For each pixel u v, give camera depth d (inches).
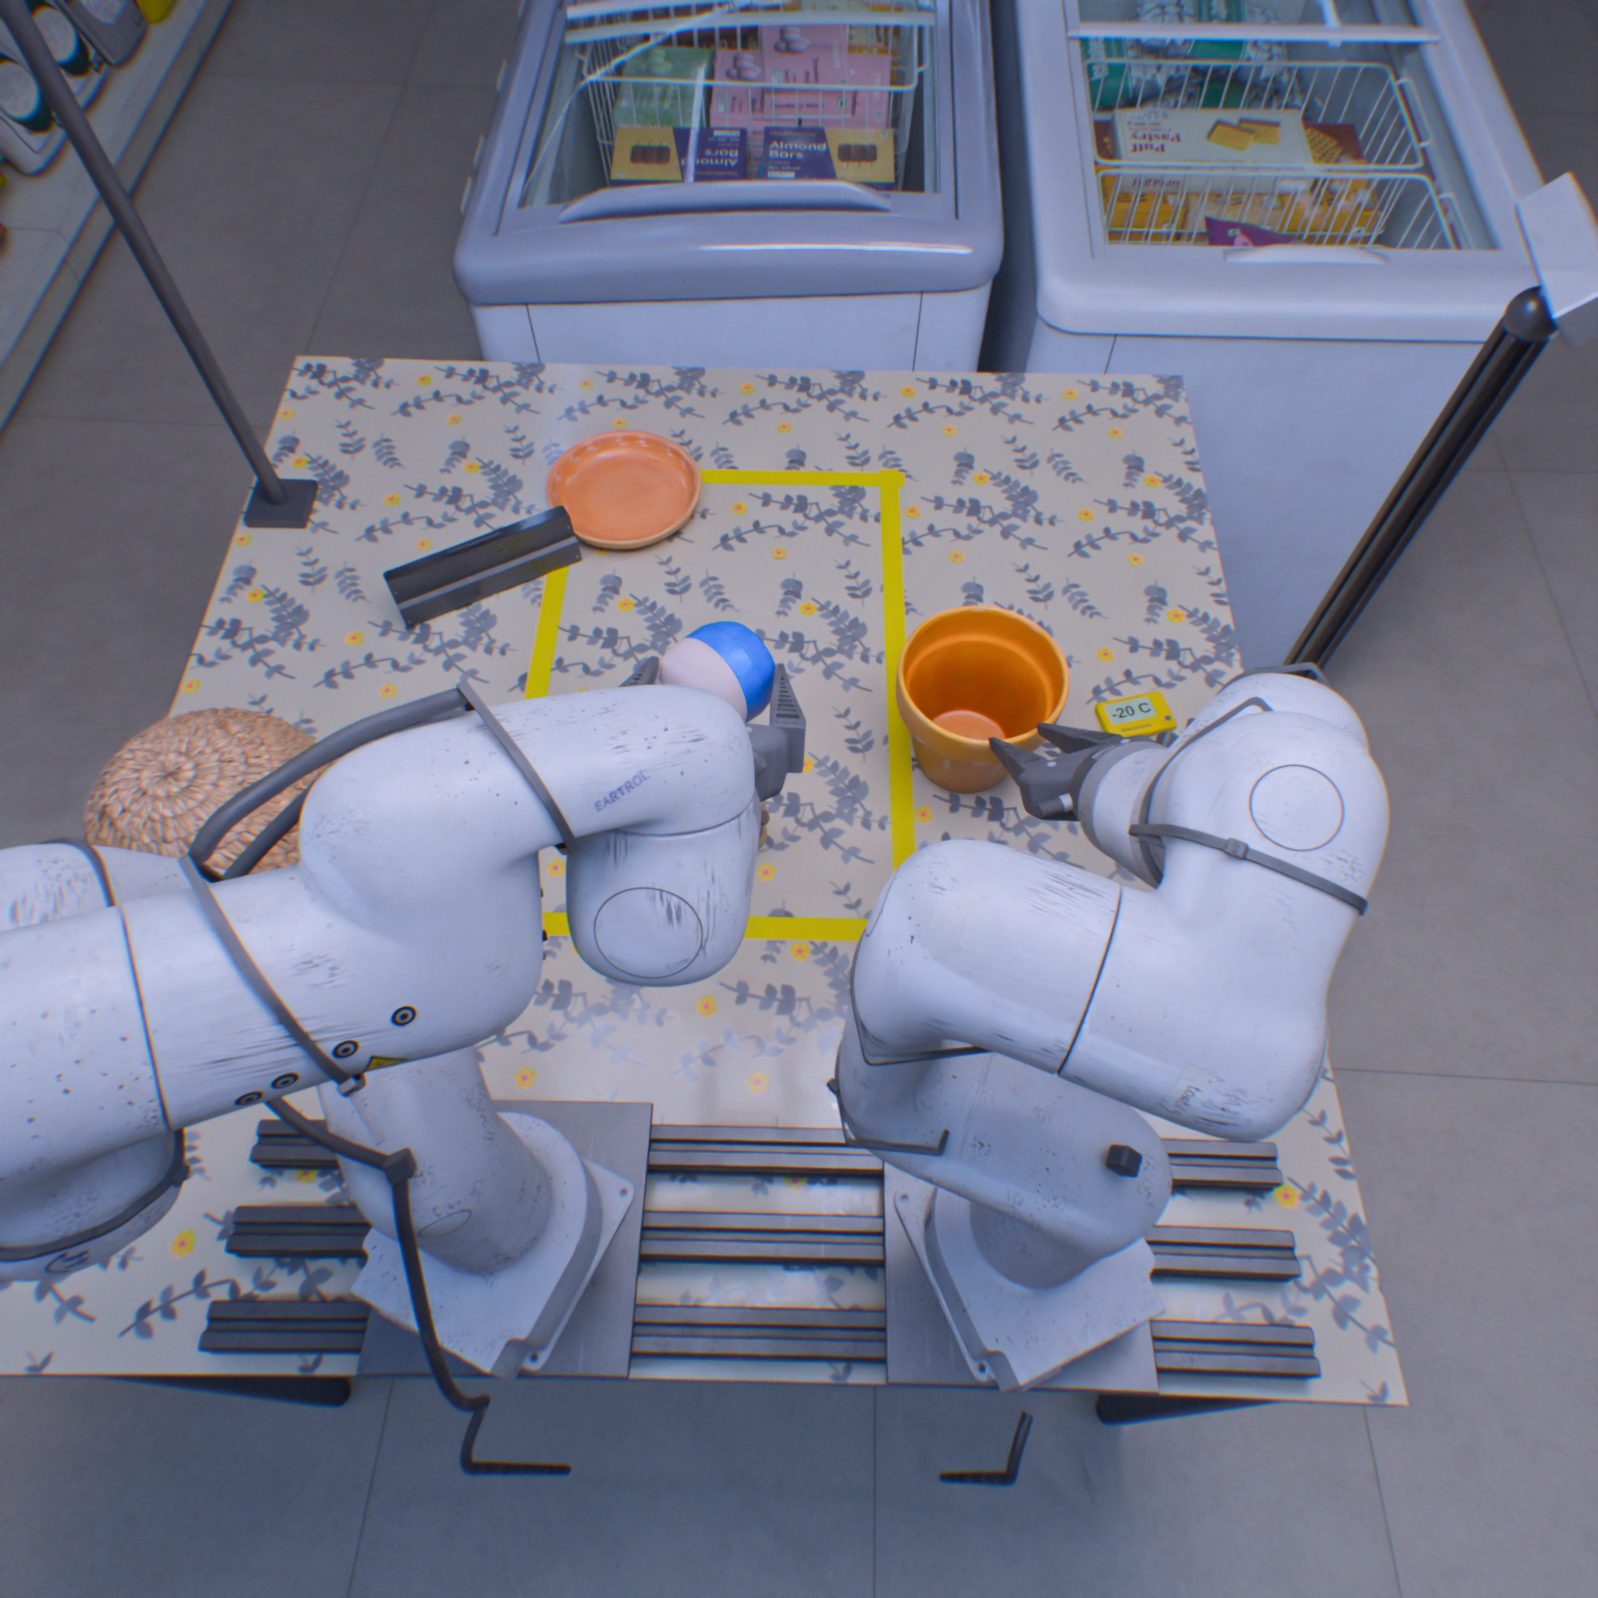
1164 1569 55.27
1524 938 71.51
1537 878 73.58
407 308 100.41
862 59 71.72
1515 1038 68.33
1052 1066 17.64
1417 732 79.05
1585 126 114.64
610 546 46.51
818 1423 58.02
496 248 54.46
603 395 52.15
